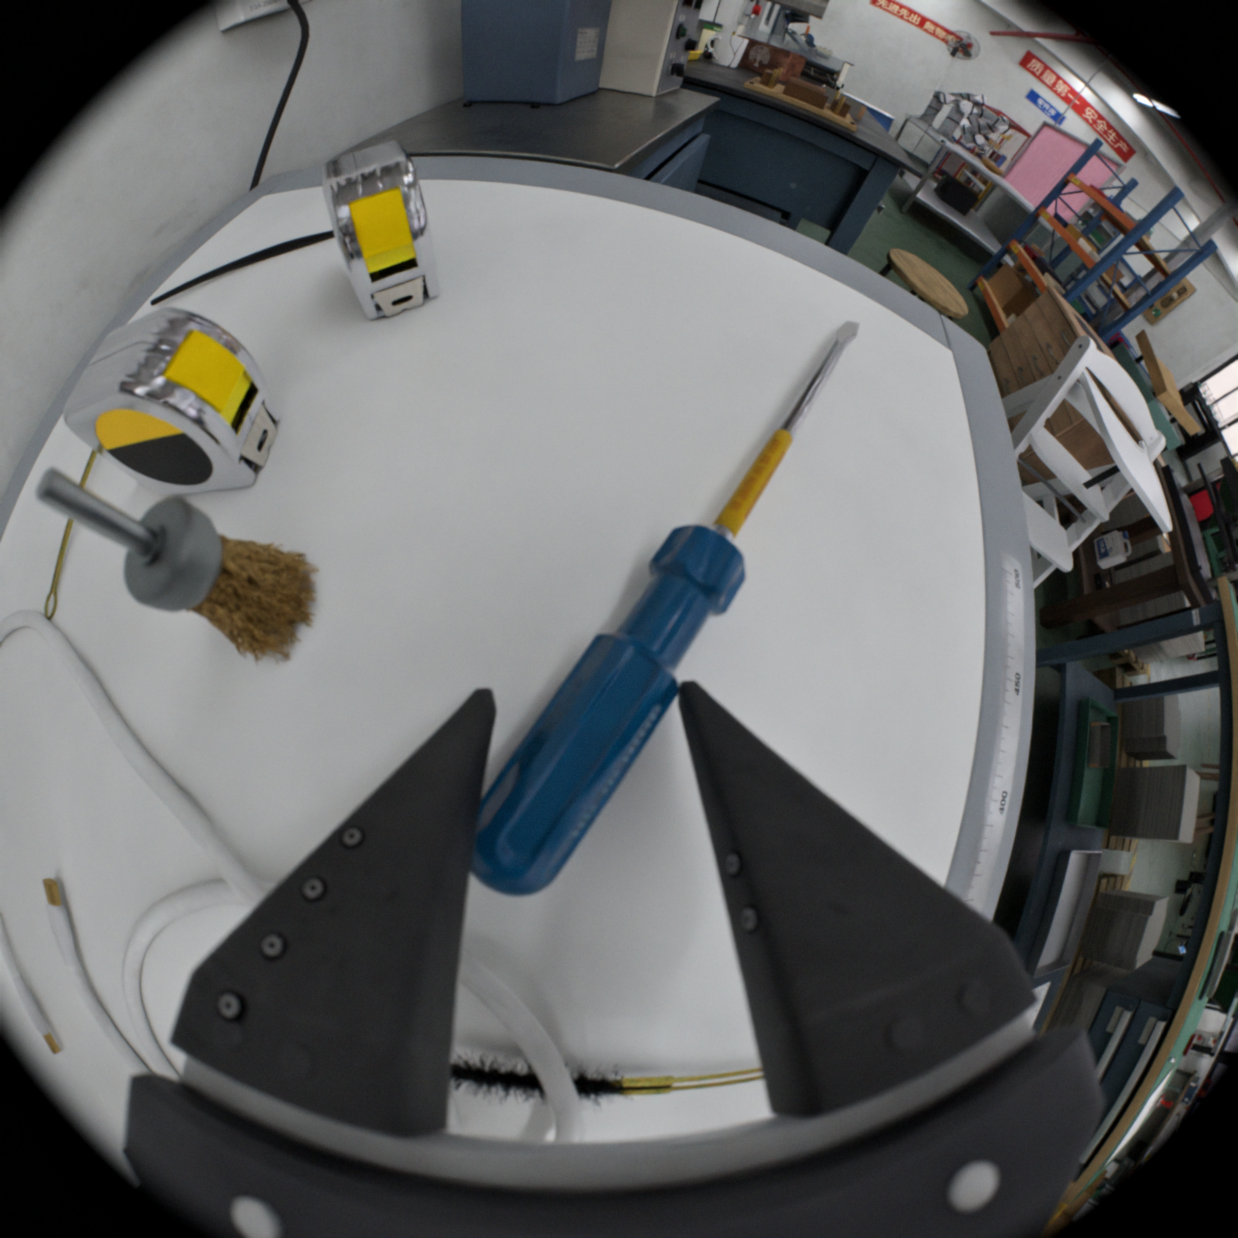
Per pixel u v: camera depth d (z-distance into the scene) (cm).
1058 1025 67.0
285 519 10.6
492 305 13.5
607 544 11.9
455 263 13.9
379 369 12.2
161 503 5.4
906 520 13.9
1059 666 99.1
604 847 10.0
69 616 8.0
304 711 9.6
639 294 14.6
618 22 19.3
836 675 12.0
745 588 12.2
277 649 9.2
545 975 9.0
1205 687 59.2
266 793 8.8
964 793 11.9
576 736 8.5
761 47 45.0
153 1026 5.0
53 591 7.7
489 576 11.2
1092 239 217.7
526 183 16.4
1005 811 12.0
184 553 5.5
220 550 6.6
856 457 14.2
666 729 11.0
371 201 8.0
